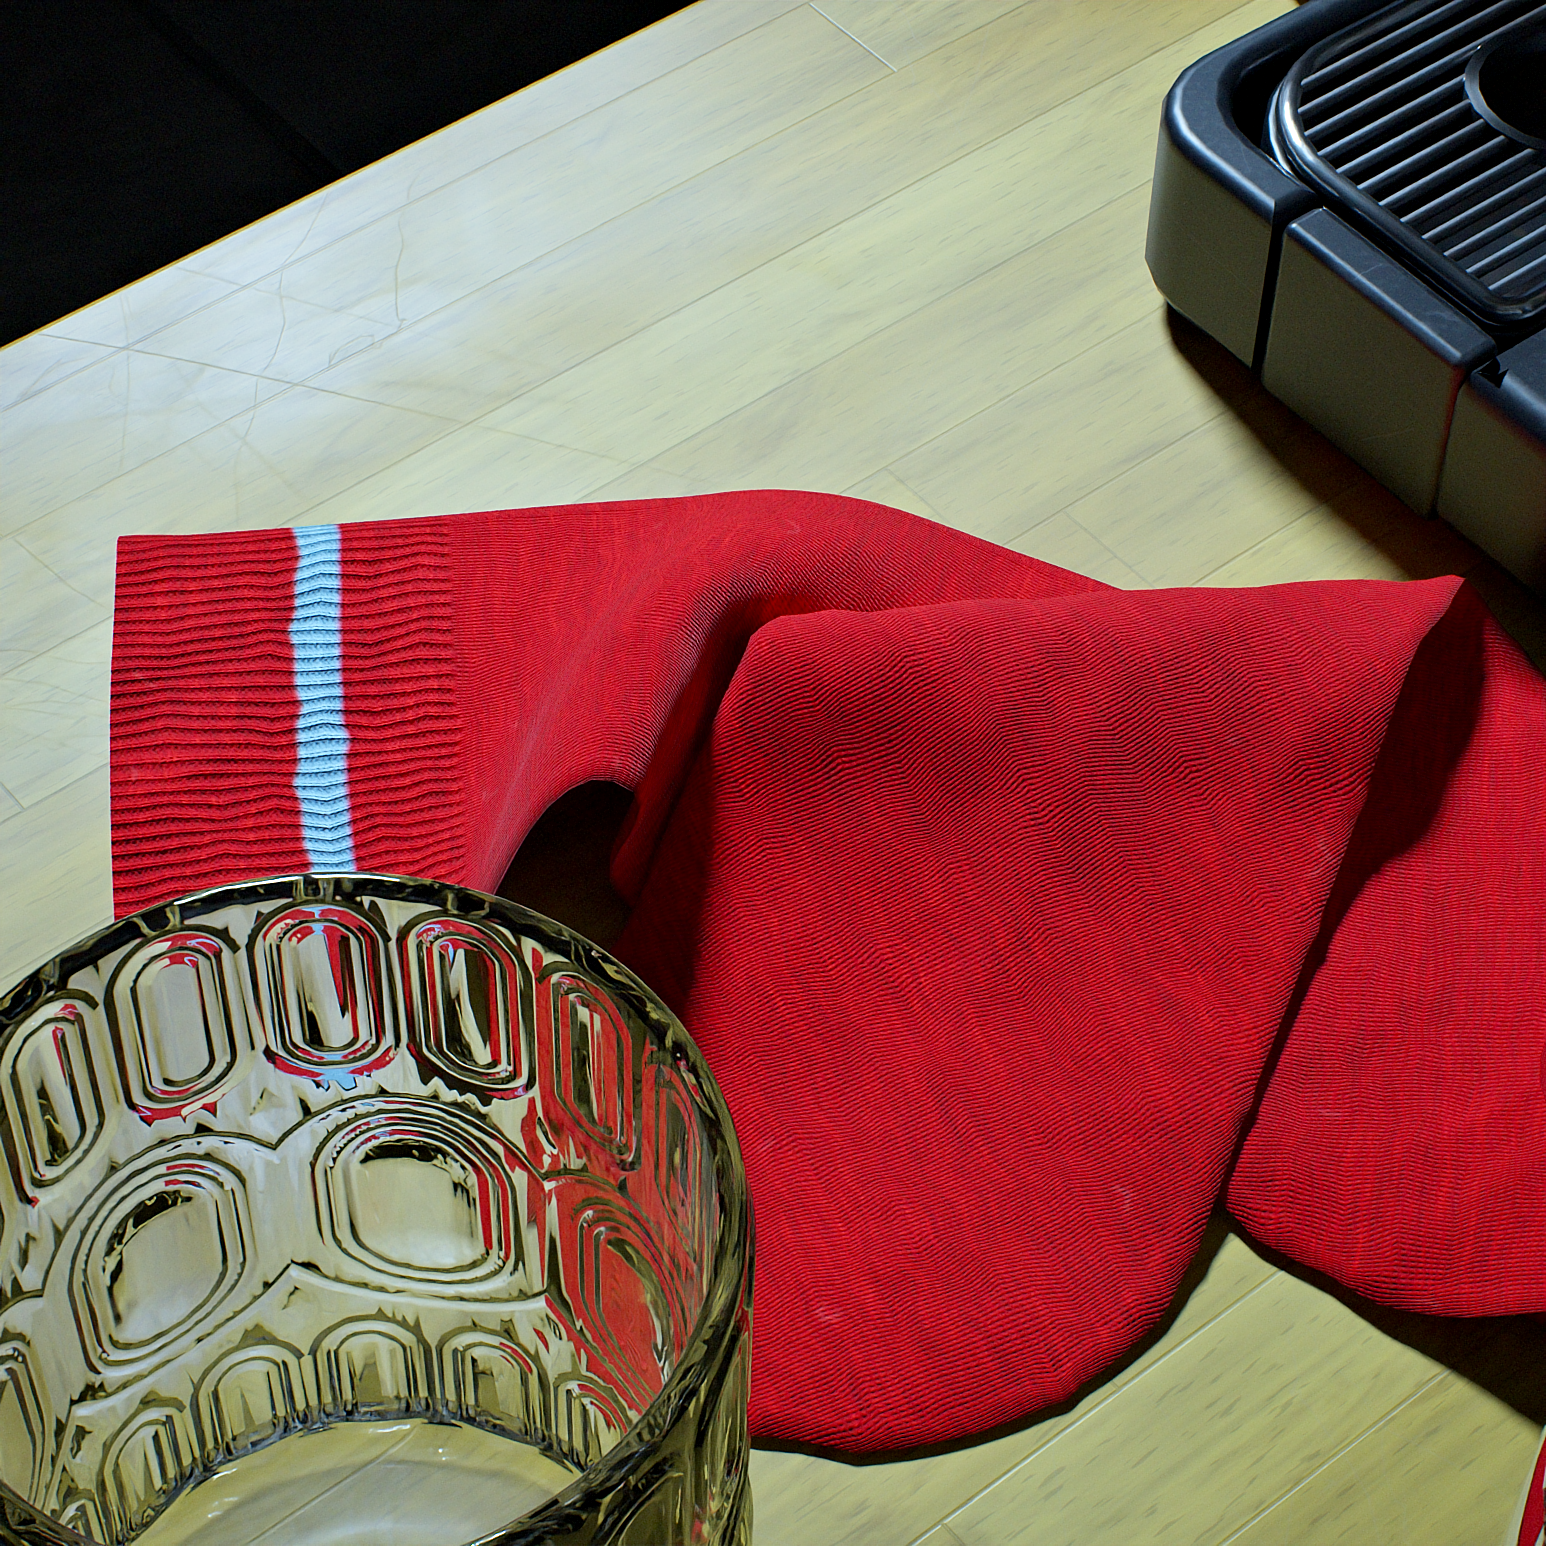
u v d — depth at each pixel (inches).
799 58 23.82
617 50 23.84
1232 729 19.48
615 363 21.96
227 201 76.95
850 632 19.64
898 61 23.81
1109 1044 18.54
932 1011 18.73
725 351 22.04
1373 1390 17.52
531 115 23.41
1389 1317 17.78
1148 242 22.06
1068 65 23.81
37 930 19.17
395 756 19.84
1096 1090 18.39
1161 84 23.70
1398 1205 17.94
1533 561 20.28
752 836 19.28
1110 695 19.52
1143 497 21.31
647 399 21.77
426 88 79.40
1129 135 23.38
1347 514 21.25
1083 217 22.87
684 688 19.13
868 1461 17.23
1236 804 19.33
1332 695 19.49
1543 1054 12.15
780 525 20.36
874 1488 17.14
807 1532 16.99
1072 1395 17.48
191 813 19.56
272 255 22.53
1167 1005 18.65
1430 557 21.04
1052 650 19.63
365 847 19.44
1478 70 21.61
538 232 22.70
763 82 23.66
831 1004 18.77
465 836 19.37
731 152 23.21
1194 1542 16.99
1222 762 19.42
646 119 23.40
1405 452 20.77
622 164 23.12
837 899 19.13
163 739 19.89
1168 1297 17.75
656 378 21.89
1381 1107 18.31
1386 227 20.75
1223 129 21.23
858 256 22.60
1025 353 22.07
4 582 20.75
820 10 24.14
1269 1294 17.86
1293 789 19.35
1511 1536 10.02
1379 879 19.30
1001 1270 17.81
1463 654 20.39
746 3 24.17
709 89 23.60
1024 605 19.88
